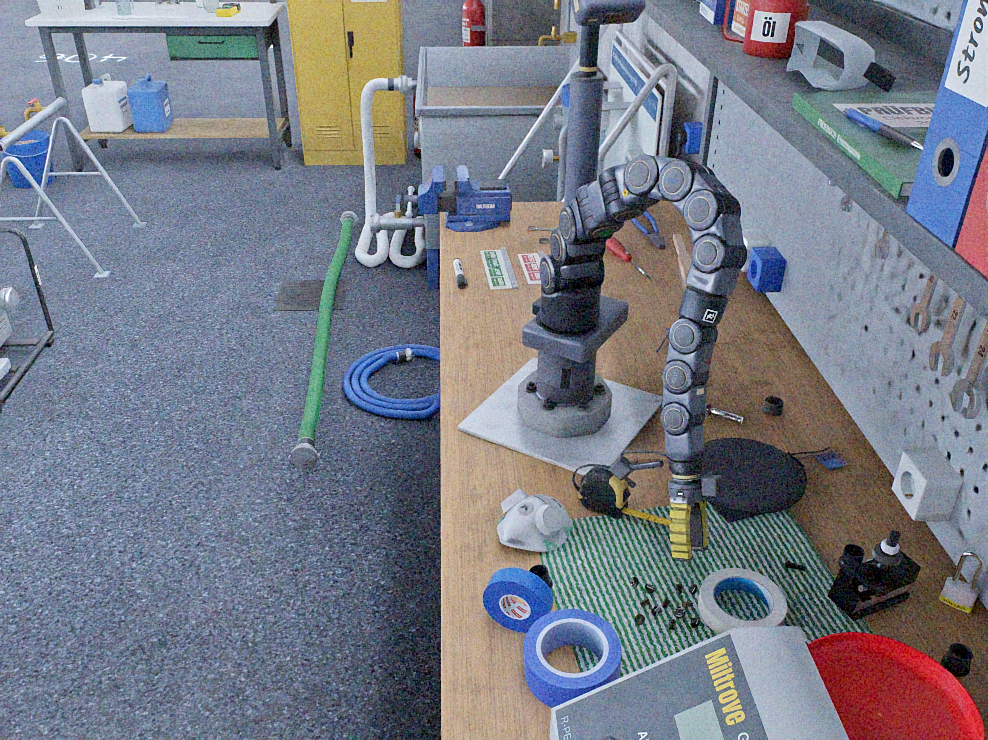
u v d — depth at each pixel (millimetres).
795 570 1242
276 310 3779
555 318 1422
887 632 1153
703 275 1115
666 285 2025
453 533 1308
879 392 1439
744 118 2058
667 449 1178
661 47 2989
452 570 1243
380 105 5239
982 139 636
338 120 5273
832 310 1608
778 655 907
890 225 762
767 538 1299
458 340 1801
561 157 2778
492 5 5499
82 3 4888
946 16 1296
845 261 1551
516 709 1048
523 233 2279
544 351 1453
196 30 4886
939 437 1265
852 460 1467
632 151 2728
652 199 1202
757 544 1288
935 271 694
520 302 1947
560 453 1462
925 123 909
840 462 1452
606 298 1540
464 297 1966
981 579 1173
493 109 3525
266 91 5079
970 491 1193
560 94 3300
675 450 1170
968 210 655
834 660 1112
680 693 914
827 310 1629
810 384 1667
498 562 1257
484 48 4480
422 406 3120
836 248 1586
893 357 1391
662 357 1749
